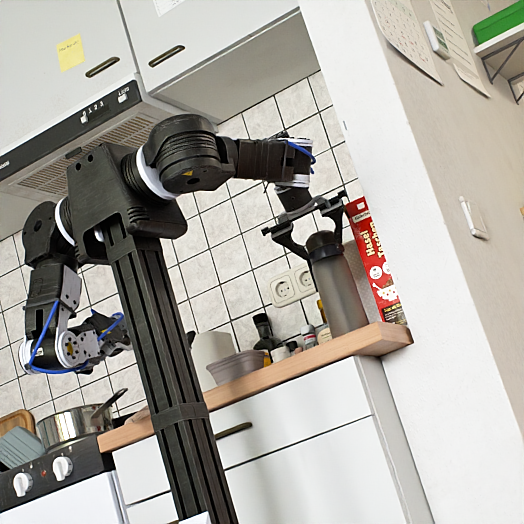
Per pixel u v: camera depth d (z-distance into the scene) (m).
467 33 2.854
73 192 1.790
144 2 2.640
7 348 3.160
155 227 1.729
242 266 2.802
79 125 2.663
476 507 1.930
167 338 1.718
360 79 2.132
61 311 1.787
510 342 2.071
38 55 2.790
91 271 3.040
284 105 2.793
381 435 1.929
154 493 2.133
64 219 1.817
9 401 3.135
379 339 1.918
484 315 1.998
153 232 1.736
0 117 2.831
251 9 2.487
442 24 2.640
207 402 2.076
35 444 2.510
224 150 1.737
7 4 2.862
